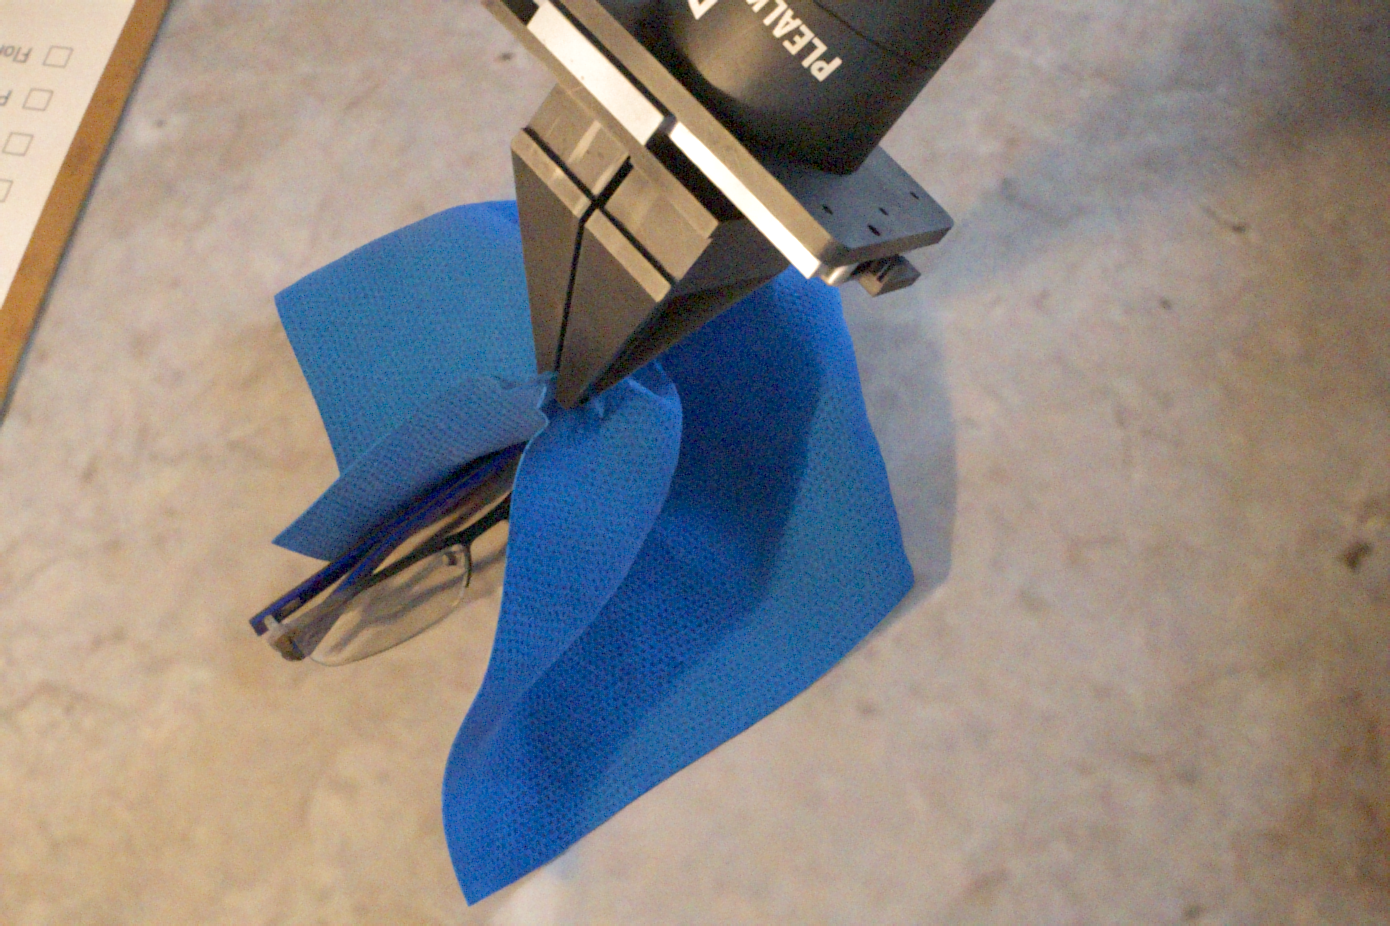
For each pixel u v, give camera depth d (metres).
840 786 0.469
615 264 0.370
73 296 0.539
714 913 0.453
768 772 0.471
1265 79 0.586
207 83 0.580
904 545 0.503
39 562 0.496
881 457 0.499
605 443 0.462
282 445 0.515
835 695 0.481
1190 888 0.456
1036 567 0.500
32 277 0.538
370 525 0.477
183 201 0.557
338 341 0.522
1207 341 0.536
